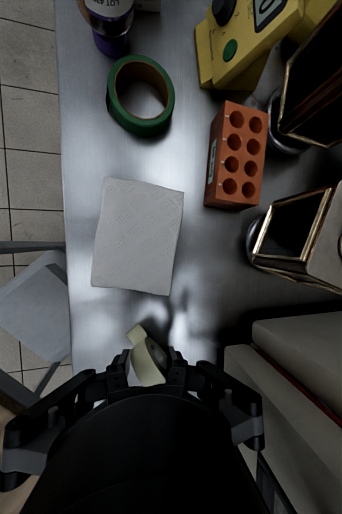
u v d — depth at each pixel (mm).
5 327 734
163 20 183
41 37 879
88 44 170
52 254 840
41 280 750
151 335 209
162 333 212
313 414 124
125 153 186
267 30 144
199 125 201
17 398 253
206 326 225
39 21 872
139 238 175
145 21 179
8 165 893
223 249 221
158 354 198
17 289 733
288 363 165
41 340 770
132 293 200
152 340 204
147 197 174
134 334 203
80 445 50
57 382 1035
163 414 56
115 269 173
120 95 180
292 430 117
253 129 194
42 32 879
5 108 871
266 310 244
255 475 153
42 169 928
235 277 228
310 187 243
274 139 218
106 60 174
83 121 174
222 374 128
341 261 144
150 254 179
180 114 195
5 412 232
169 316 212
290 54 219
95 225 185
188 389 140
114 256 171
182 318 216
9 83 866
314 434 111
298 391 144
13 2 843
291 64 187
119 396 92
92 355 195
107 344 198
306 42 167
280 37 147
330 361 141
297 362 156
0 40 844
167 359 181
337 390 125
